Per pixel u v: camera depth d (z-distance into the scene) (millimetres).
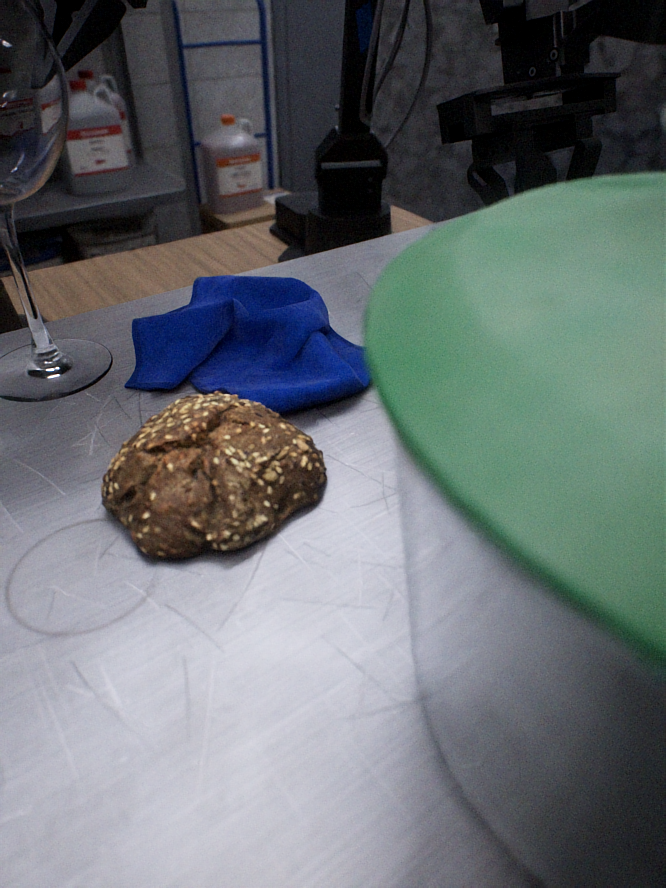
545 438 111
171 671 260
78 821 215
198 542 306
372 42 610
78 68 1987
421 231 686
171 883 200
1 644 270
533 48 404
